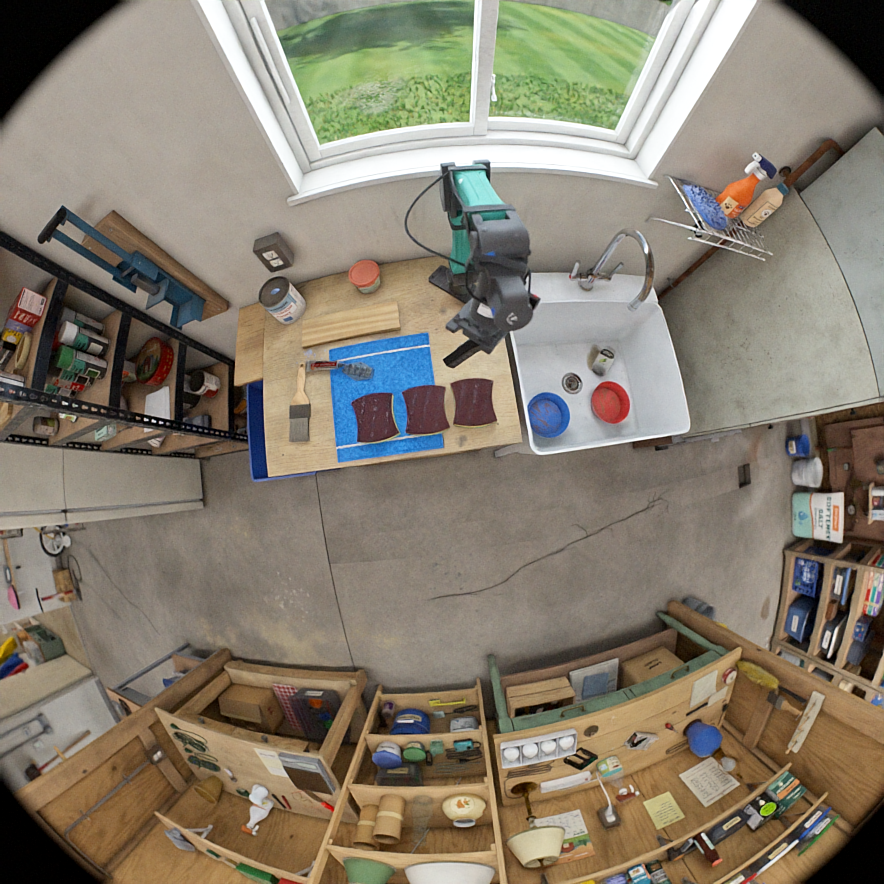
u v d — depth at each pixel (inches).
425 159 21.55
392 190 23.94
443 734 46.59
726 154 14.58
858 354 13.45
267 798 31.05
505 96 76.94
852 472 46.71
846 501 48.99
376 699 59.35
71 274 14.48
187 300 28.91
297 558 68.13
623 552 67.96
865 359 12.61
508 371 34.72
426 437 34.09
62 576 61.50
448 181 18.15
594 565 67.82
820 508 54.86
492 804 27.91
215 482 69.33
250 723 52.35
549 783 35.12
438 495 69.06
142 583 67.15
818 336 18.68
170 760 28.70
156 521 68.56
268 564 68.00
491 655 65.71
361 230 28.95
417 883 14.46
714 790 21.02
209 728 33.13
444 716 60.17
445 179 17.95
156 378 34.76
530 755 34.03
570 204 27.29
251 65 8.04
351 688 57.62
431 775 45.42
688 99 10.54
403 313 35.23
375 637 66.85
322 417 34.46
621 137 20.05
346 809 31.51
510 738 36.72
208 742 32.22
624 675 55.34
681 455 69.41
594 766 35.84
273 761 32.30
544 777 35.84
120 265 17.75
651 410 42.97
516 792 34.98
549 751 34.13
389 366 34.62
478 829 30.21
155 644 65.63
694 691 36.41
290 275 33.71
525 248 15.21
